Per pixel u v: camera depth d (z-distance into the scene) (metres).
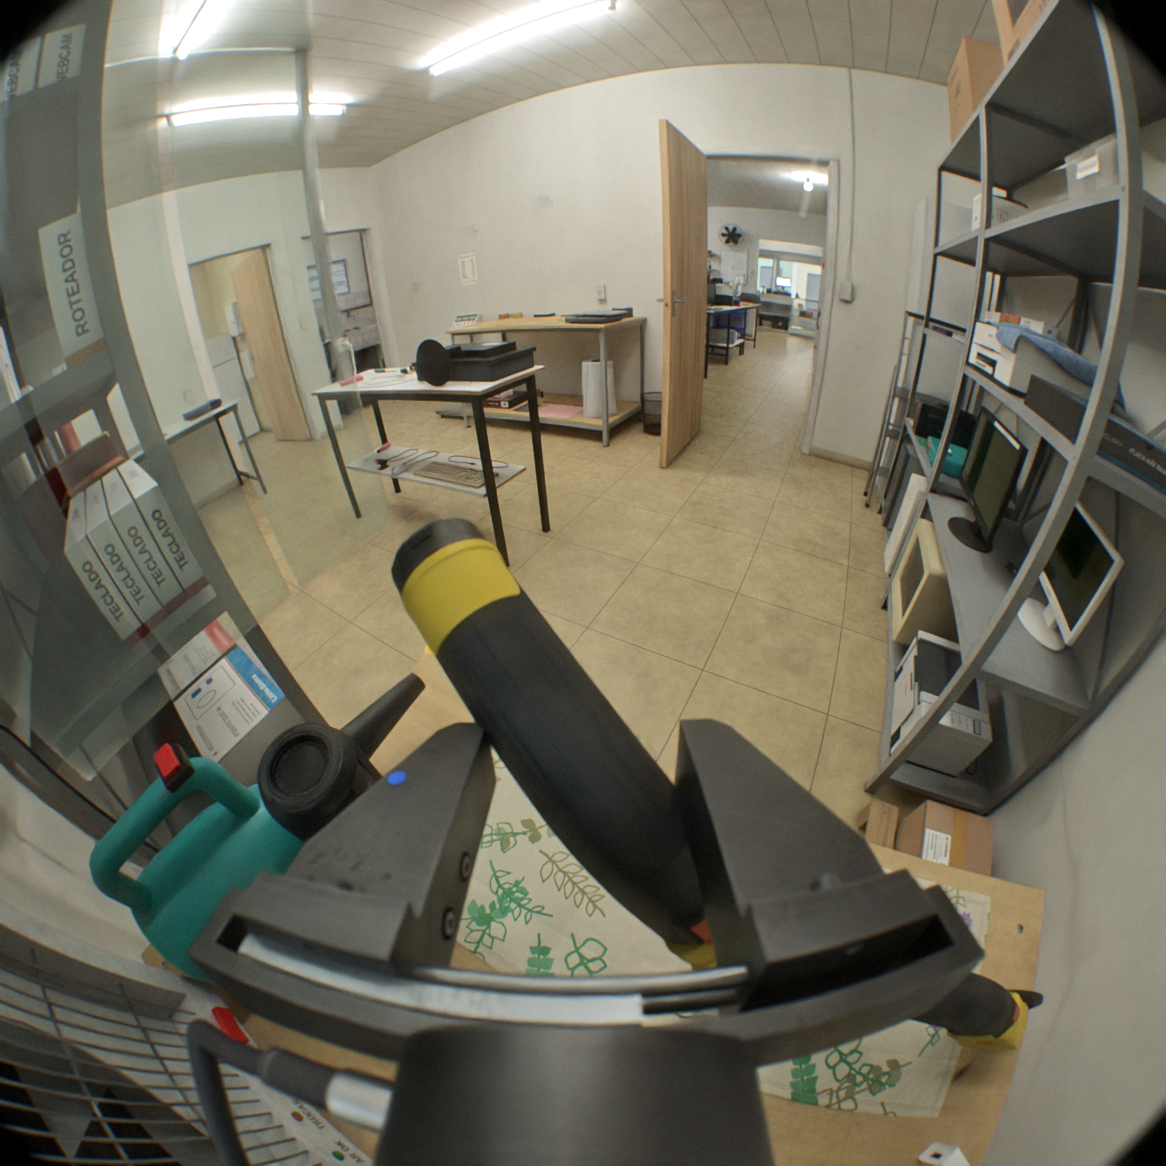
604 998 0.052
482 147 2.382
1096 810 0.405
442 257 3.259
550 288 3.040
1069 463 0.397
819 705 1.286
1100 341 0.507
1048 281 0.736
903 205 1.470
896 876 0.058
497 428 3.443
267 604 1.851
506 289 3.216
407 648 1.593
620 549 2.006
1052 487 0.871
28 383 0.447
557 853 0.349
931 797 0.908
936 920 0.051
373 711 0.379
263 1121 0.094
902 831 0.828
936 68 0.627
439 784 0.104
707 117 1.662
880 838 0.855
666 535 2.077
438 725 0.462
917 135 1.100
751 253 6.727
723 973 0.057
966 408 1.769
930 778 0.928
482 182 2.614
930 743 0.900
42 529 0.610
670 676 1.434
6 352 0.233
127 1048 0.071
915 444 1.537
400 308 3.857
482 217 2.842
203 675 0.688
